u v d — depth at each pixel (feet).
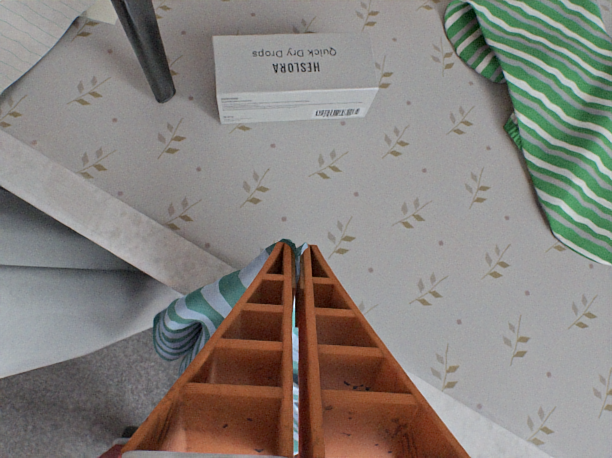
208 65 0.892
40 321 0.990
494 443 0.774
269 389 0.281
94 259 1.230
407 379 0.299
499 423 0.781
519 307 0.836
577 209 0.883
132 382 3.012
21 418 2.897
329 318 0.347
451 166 0.892
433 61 0.946
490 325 0.822
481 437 0.775
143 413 2.974
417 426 0.290
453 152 0.900
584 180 0.885
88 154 0.825
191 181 0.832
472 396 0.787
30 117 0.830
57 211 0.797
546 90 0.906
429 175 0.882
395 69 0.931
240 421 0.293
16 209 0.990
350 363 0.320
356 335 0.350
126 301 1.410
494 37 0.924
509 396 0.794
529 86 0.901
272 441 0.308
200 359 0.295
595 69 0.932
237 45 0.789
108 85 0.862
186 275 0.792
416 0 0.978
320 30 0.937
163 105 0.863
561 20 0.950
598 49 0.949
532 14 0.945
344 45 0.809
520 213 0.882
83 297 1.144
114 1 0.600
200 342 0.884
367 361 0.319
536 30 0.936
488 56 0.933
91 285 1.176
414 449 0.298
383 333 0.800
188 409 0.284
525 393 0.798
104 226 0.798
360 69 0.801
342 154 0.873
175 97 0.869
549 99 0.908
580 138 0.900
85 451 2.888
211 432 0.300
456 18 0.967
